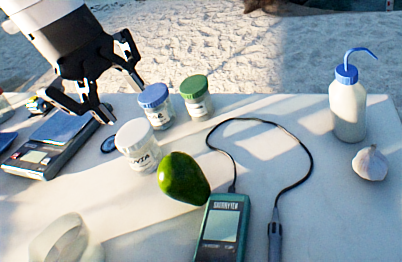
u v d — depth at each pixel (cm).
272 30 242.8
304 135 56.7
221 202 44.6
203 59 219.9
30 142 64.7
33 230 48.9
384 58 180.8
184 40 255.9
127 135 53.0
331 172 48.7
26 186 57.6
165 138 62.6
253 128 60.7
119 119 71.2
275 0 297.4
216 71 201.7
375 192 44.4
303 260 38.2
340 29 223.7
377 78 165.2
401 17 223.6
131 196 51.4
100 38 37.8
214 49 231.0
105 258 42.8
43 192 55.5
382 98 61.8
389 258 36.7
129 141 51.5
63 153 60.0
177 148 59.5
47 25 31.1
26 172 57.4
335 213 42.7
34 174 56.3
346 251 38.2
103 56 37.1
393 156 49.3
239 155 55.1
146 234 44.9
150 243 43.6
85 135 65.2
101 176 56.5
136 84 41.4
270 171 50.9
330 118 59.4
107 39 38.6
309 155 52.0
